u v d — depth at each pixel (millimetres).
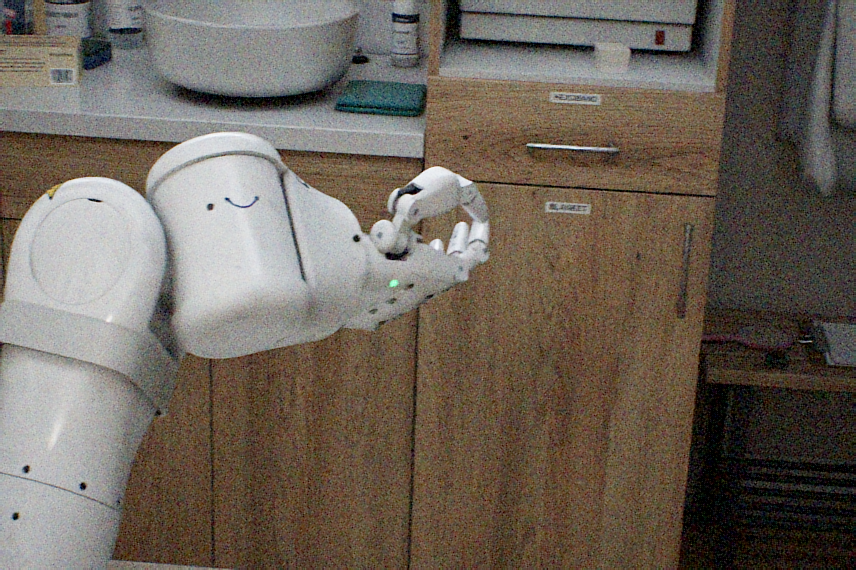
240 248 766
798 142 2654
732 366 2796
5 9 2738
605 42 2556
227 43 2455
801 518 3229
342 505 2682
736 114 2972
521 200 2456
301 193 821
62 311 749
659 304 2497
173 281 780
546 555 2663
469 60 2478
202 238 768
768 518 3226
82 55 2731
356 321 920
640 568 2658
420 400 2583
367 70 2832
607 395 2556
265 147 798
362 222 2508
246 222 772
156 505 2709
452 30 2699
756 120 2973
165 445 2668
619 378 2544
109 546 760
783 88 2794
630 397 2554
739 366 2797
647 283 2486
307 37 2487
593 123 2406
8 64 2582
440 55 2445
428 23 2938
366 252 866
